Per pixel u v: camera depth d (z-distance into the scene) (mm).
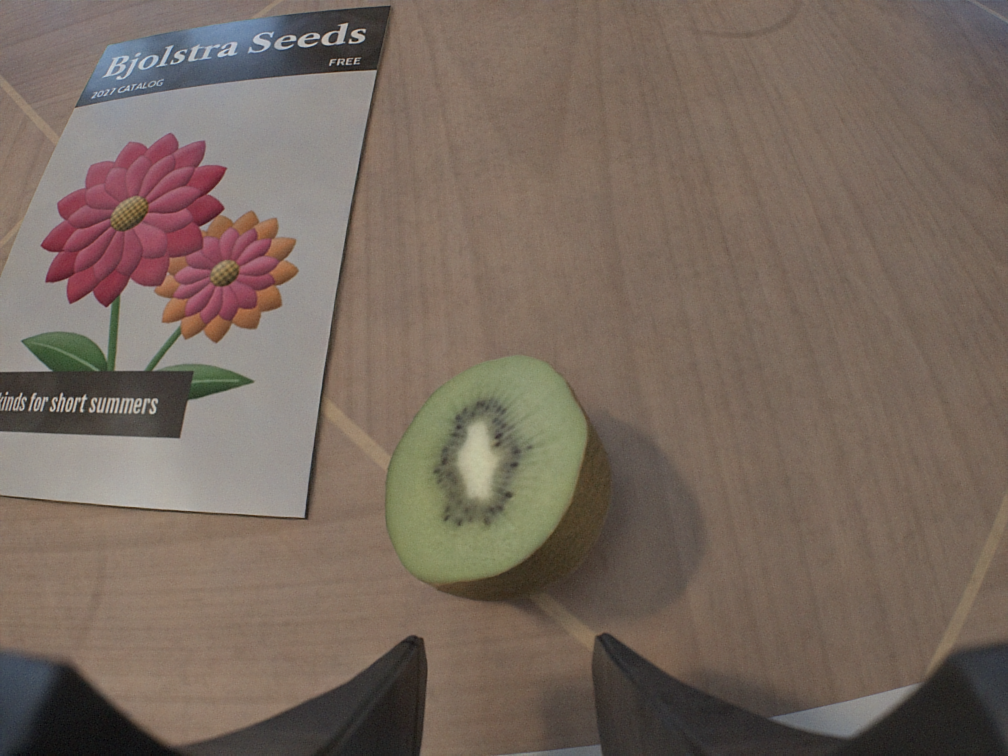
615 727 110
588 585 179
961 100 246
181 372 209
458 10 278
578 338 209
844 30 265
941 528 177
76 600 183
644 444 194
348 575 183
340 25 275
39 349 216
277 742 70
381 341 212
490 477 154
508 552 140
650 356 205
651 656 170
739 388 199
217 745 66
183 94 264
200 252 228
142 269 226
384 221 231
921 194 226
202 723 167
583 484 144
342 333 214
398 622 177
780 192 228
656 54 260
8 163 263
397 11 280
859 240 219
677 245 221
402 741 107
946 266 213
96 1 312
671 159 236
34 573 186
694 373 202
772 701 163
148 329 216
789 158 234
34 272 231
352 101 254
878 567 175
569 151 240
